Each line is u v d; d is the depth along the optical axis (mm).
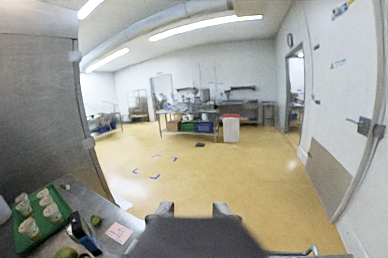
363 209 496
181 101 5910
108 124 6417
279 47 3312
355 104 674
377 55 358
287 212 1155
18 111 454
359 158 612
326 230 758
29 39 422
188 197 1664
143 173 2289
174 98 5670
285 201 1314
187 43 4449
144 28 2234
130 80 6724
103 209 441
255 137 3510
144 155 3027
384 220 289
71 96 822
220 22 2902
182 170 2324
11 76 379
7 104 382
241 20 2726
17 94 436
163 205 106
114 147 3656
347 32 575
